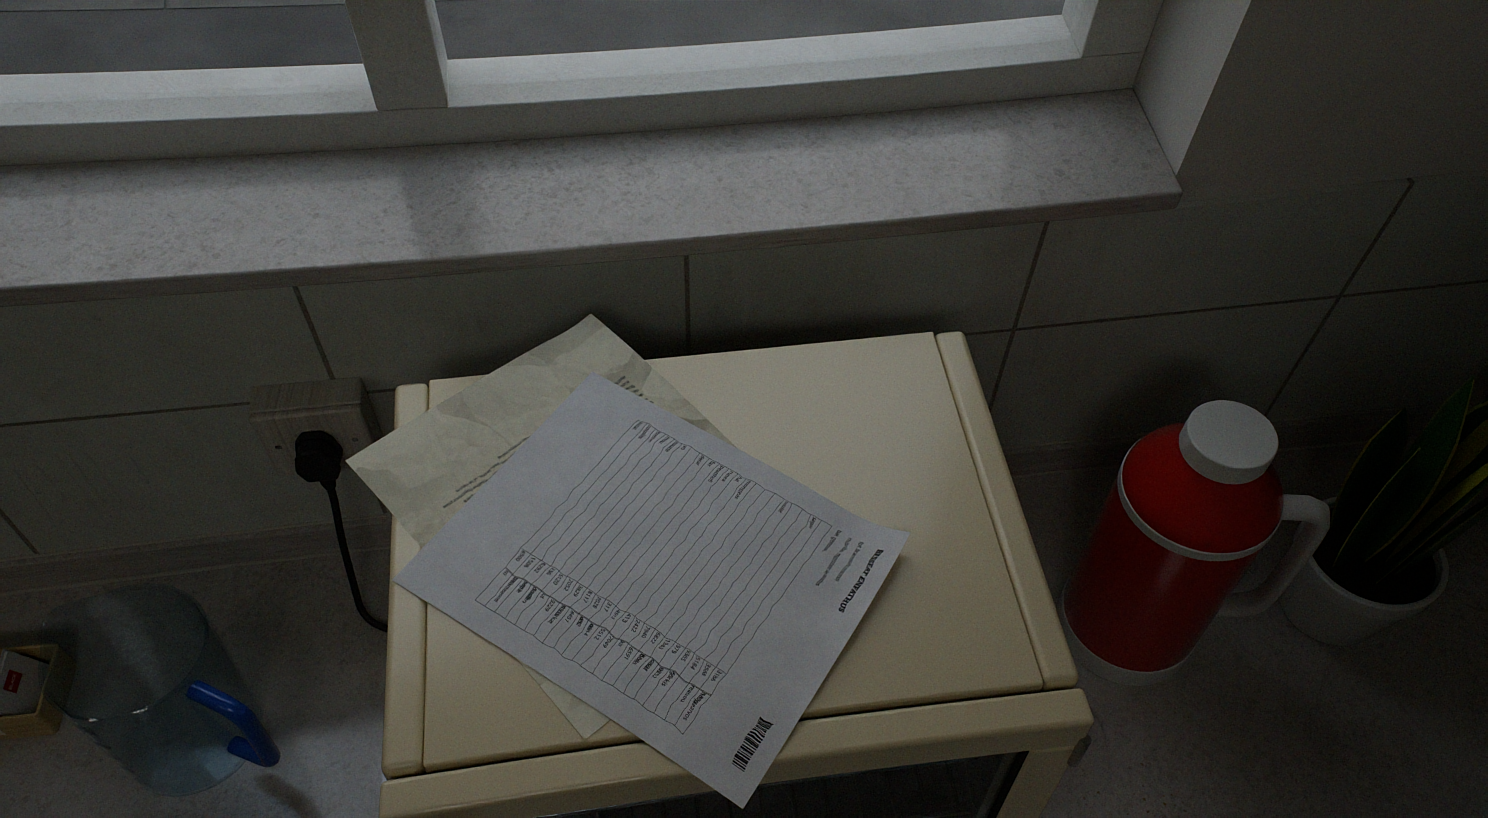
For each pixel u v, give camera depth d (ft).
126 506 3.900
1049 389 4.107
